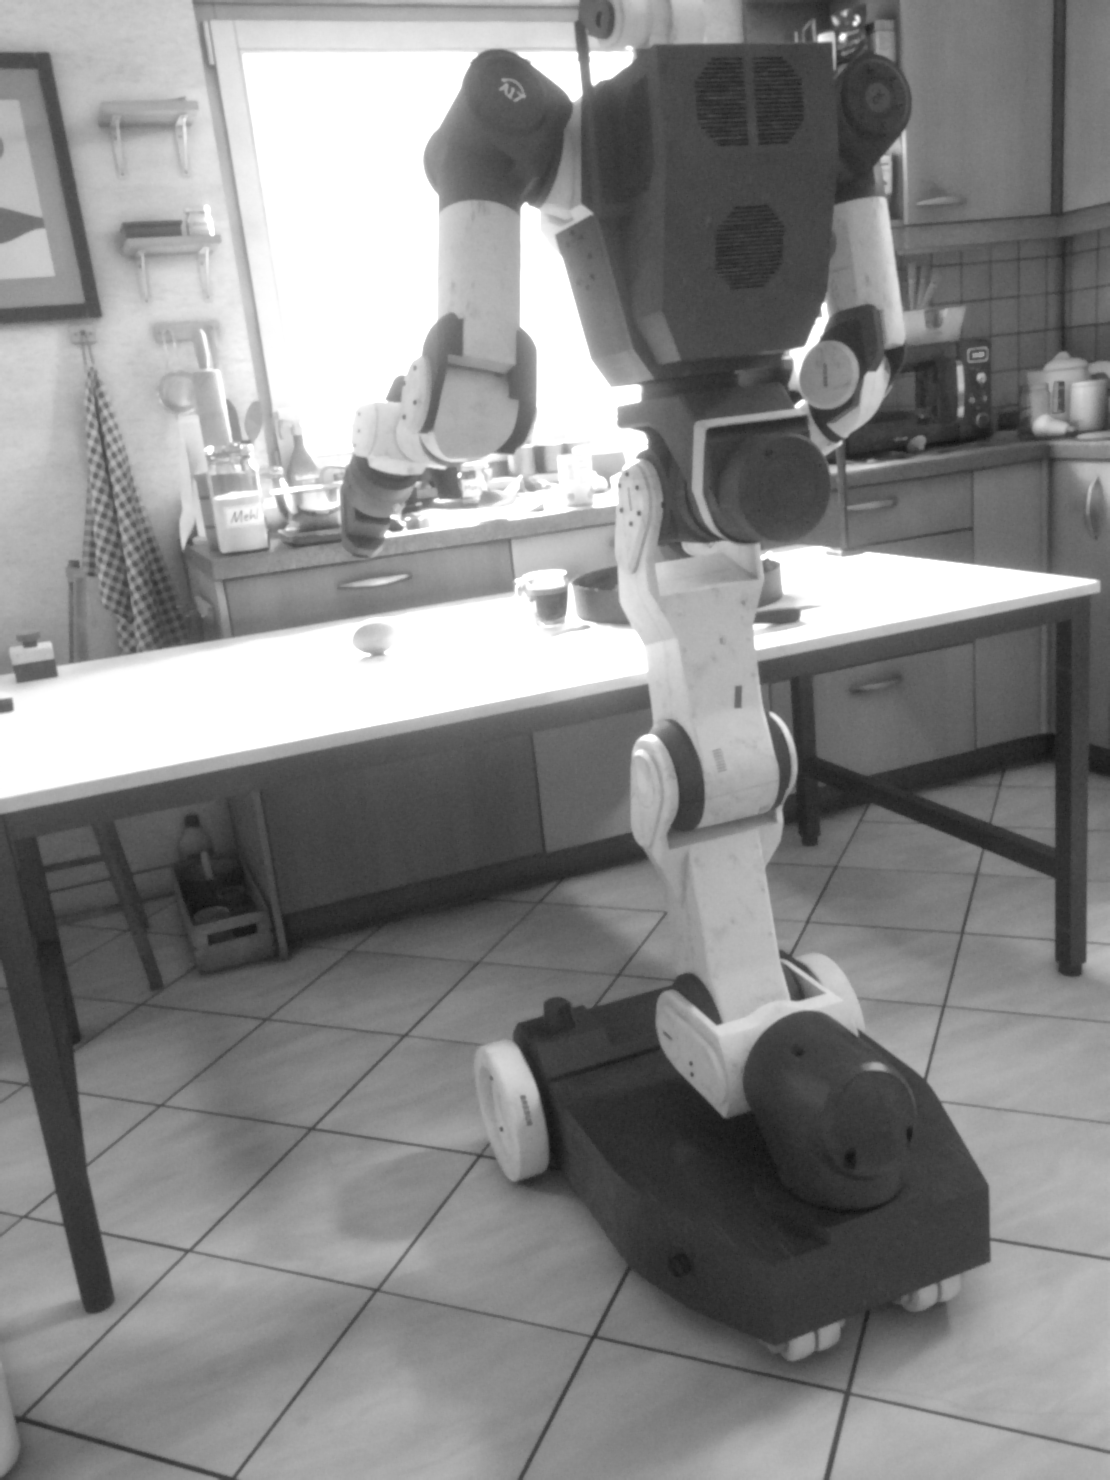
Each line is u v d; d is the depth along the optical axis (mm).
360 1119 2075
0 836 1513
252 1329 1627
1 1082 2323
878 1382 1441
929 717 3224
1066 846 2232
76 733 1782
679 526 1459
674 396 1387
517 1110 1776
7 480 2829
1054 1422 1367
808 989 1666
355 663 2070
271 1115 2115
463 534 2633
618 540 1540
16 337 2777
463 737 1722
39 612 2912
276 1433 1459
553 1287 1643
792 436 1318
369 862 2730
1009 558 3211
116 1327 1658
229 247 2900
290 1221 1834
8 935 1541
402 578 2602
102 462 2837
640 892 2870
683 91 1231
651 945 2596
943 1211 1469
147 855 3123
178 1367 1576
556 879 2990
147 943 2608
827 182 1311
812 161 1295
